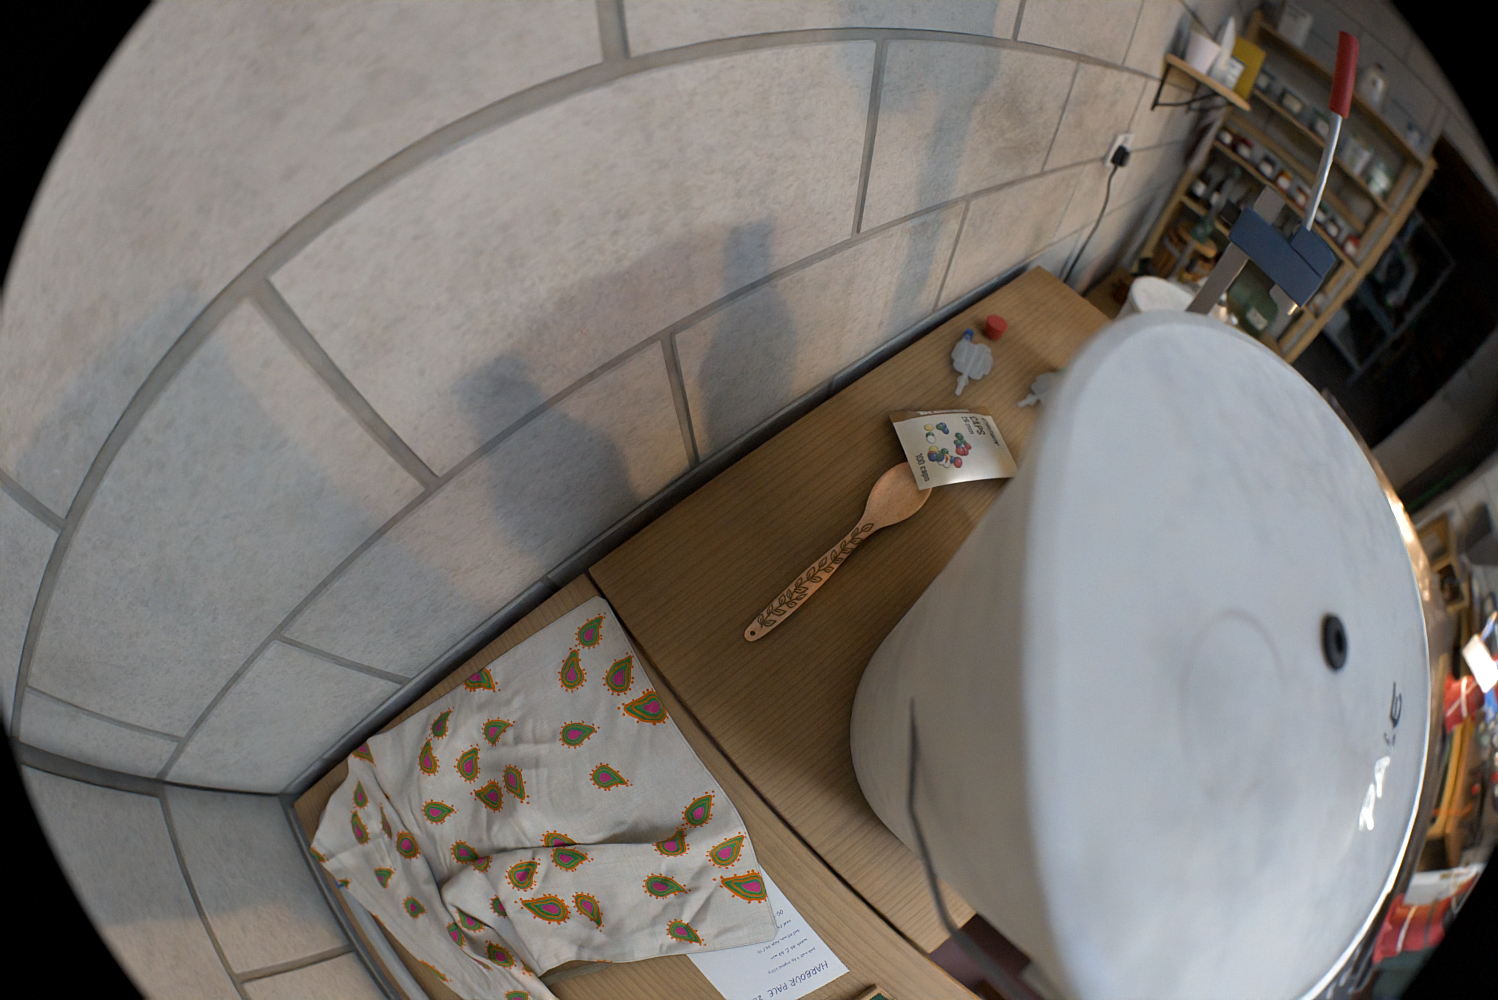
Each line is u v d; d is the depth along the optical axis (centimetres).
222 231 9.7
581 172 23.3
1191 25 42.2
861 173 38.8
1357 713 8.6
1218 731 9.5
